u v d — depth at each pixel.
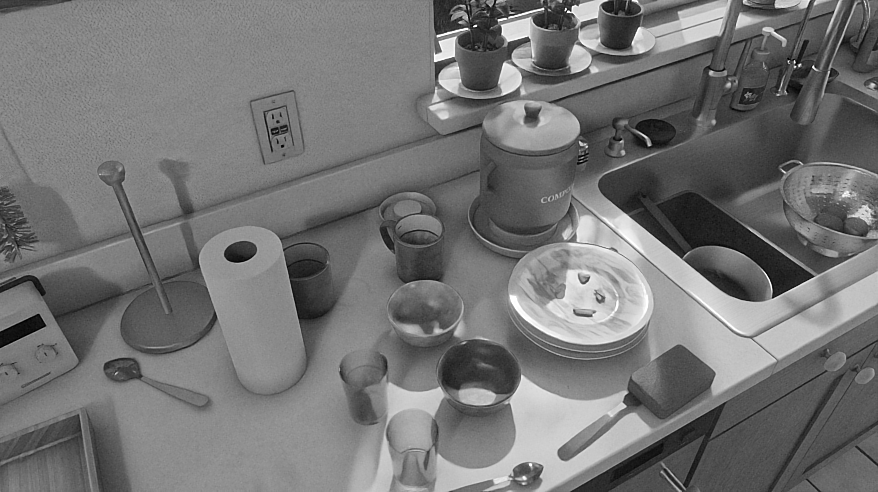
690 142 1.416
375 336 1.032
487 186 1.086
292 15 0.993
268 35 0.992
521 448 0.888
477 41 1.202
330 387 0.963
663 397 0.911
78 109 0.921
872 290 1.092
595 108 1.412
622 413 0.926
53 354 0.943
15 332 0.902
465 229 1.215
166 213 1.080
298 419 0.924
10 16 0.820
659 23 1.403
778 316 1.049
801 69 1.616
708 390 0.952
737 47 1.530
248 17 0.962
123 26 0.888
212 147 1.052
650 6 1.423
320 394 0.954
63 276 1.034
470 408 0.878
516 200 1.091
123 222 1.052
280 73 1.037
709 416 1.014
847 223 1.482
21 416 0.933
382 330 1.041
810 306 1.067
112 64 0.909
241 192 1.126
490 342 0.950
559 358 0.997
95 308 1.082
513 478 0.849
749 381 0.979
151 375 0.982
